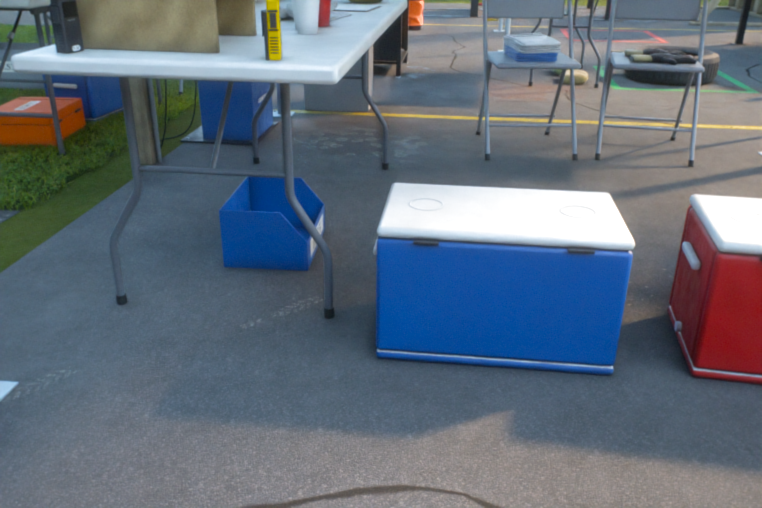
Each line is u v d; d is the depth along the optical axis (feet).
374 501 4.540
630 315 6.806
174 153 11.610
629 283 7.433
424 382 5.748
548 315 5.684
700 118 14.223
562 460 4.915
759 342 5.610
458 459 4.910
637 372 5.917
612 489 4.665
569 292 5.582
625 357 6.126
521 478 4.747
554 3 11.900
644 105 15.277
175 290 7.178
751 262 5.369
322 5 7.150
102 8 5.554
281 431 5.165
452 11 33.577
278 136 12.658
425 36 25.283
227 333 6.418
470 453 4.968
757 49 22.953
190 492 4.598
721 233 5.509
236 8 6.462
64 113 12.087
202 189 10.004
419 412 5.387
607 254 5.424
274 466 4.827
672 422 5.316
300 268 7.621
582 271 5.498
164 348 6.178
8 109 11.863
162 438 5.083
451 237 5.509
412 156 11.609
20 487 4.631
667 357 6.134
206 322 6.596
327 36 6.591
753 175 10.850
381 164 11.187
